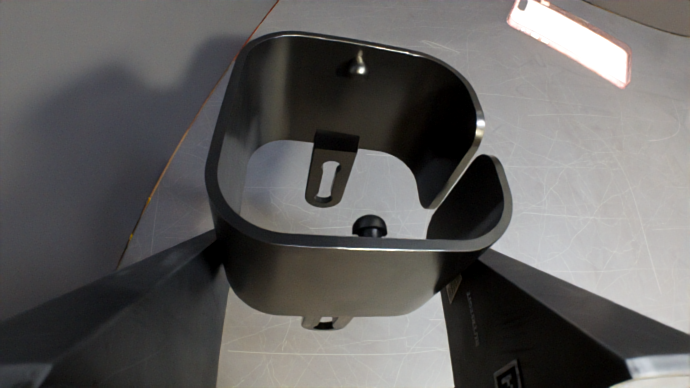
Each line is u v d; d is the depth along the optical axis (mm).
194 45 266
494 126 301
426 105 130
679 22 358
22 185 150
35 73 140
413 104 133
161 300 66
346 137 147
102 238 227
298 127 143
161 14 214
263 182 281
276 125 140
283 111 135
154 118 251
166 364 65
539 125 303
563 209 270
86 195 201
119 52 191
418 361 228
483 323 87
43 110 151
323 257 74
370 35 344
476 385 86
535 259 255
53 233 178
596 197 274
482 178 99
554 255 255
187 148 294
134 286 62
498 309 79
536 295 65
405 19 354
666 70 342
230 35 311
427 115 132
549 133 299
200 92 300
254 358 228
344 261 76
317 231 265
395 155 155
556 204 272
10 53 129
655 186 278
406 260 78
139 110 231
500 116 306
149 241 261
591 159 289
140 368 53
